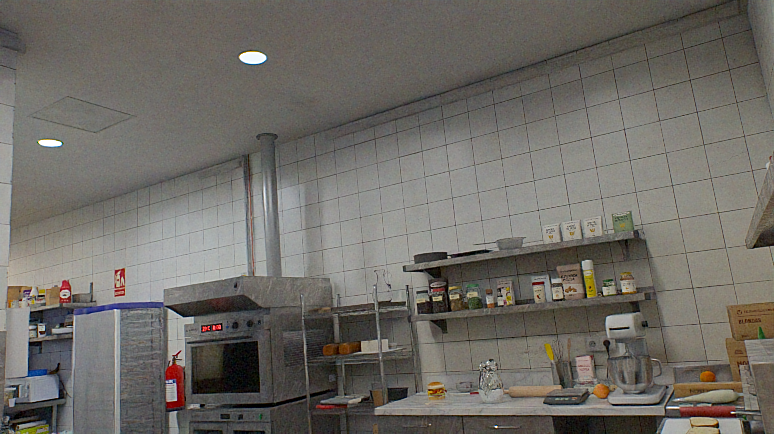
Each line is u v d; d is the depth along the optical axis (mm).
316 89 3863
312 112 4265
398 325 4090
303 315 3939
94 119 4003
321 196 4609
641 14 3267
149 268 5652
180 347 5274
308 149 4743
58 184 5461
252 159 5077
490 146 3883
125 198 6003
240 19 2922
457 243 3925
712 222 3132
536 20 3221
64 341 6275
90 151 4642
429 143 4138
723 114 3168
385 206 4272
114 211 6080
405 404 3348
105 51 3108
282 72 3562
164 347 5391
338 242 4463
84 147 4538
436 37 3306
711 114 3199
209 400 3892
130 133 4335
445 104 4093
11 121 2754
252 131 4542
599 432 3304
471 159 3946
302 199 4711
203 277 5226
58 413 6169
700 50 3268
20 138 4225
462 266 3884
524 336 3603
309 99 4019
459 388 3597
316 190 4644
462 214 3931
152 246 5669
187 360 4055
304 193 4708
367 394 3981
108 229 6096
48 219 6758
